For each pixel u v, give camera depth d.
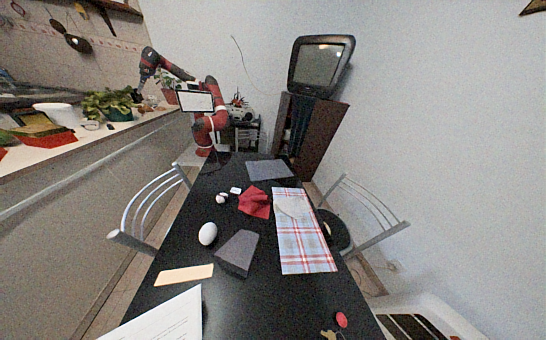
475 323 0.559
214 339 0.283
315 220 0.577
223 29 1.259
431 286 0.691
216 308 0.322
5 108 0.867
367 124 1.079
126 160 0.813
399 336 0.657
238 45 1.350
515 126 0.487
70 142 0.571
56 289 0.521
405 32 0.836
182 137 1.529
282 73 1.576
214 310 0.318
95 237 0.654
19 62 1.186
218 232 0.479
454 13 0.639
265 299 0.348
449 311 0.497
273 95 1.722
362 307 0.365
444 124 0.661
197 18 1.188
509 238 0.492
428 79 0.724
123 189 0.798
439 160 0.675
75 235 0.575
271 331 0.304
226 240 0.460
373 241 0.644
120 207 0.782
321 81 1.168
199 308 0.308
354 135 1.205
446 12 0.665
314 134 1.407
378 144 0.986
